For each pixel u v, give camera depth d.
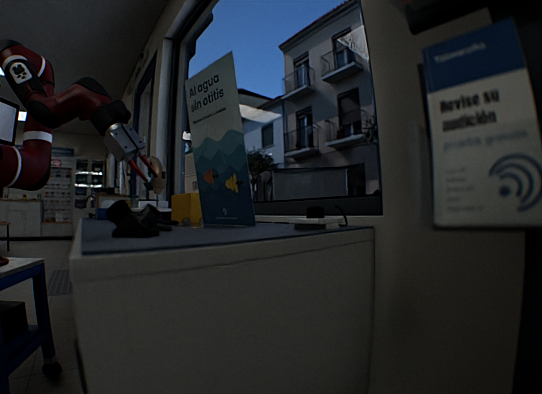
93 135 6.055
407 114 0.498
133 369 0.244
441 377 0.407
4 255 2.897
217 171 0.664
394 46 0.514
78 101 0.625
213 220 0.705
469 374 0.367
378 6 0.537
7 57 0.605
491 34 0.205
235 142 0.605
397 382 0.479
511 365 0.316
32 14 1.920
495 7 0.218
